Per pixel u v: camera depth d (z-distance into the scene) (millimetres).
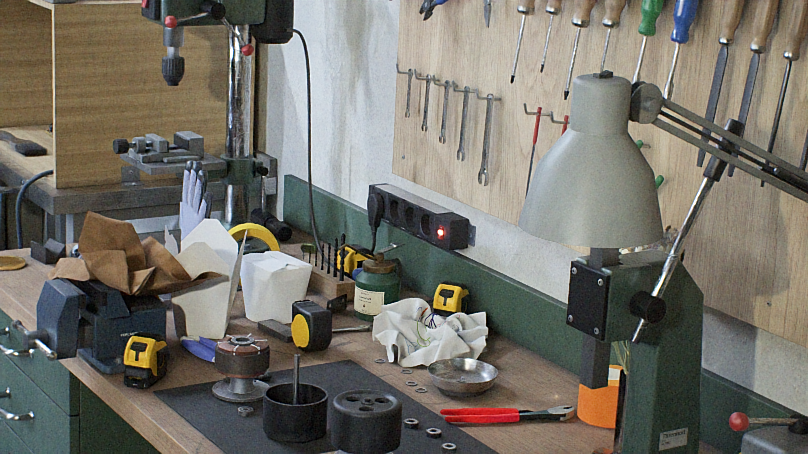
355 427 2006
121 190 3232
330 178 3214
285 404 2195
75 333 2421
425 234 2854
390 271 2748
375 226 2972
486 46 2663
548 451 2240
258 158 3438
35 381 2794
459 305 2734
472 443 2247
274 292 2689
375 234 2983
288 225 3338
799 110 2074
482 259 2774
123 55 3225
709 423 2287
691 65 2240
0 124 3695
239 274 2657
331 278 2869
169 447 2235
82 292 2414
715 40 2194
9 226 5030
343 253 2845
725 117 2192
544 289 2627
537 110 2521
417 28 2840
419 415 2339
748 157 1763
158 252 2567
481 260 2777
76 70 3181
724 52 2131
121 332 2474
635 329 1873
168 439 2235
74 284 2540
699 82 2230
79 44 3171
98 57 3198
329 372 2495
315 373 2488
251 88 3395
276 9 3012
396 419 2023
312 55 3228
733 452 2250
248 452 2179
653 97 1662
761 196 2148
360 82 3074
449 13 2748
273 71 3382
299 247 3181
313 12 3207
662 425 1976
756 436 1736
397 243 2804
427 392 2440
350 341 2650
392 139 2993
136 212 3276
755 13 2125
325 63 3185
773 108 2113
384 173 3030
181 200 2856
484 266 2759
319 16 3188
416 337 2604
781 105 2043
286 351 2588
